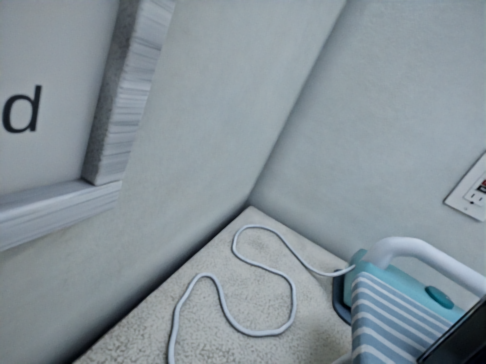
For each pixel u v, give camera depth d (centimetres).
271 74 34.6
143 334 27.9
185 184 28.7
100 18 10.5
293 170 61.1
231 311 35.1
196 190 32.5
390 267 46.3
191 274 38.0
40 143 11.0
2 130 9.5
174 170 24.9
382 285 33.4
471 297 53.2
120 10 10.9
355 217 58.2
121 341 26.4
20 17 8.3
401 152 52.5
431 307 41.3
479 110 46.8
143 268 30.4
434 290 43.8
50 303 18.7
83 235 18.1
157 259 32.9
